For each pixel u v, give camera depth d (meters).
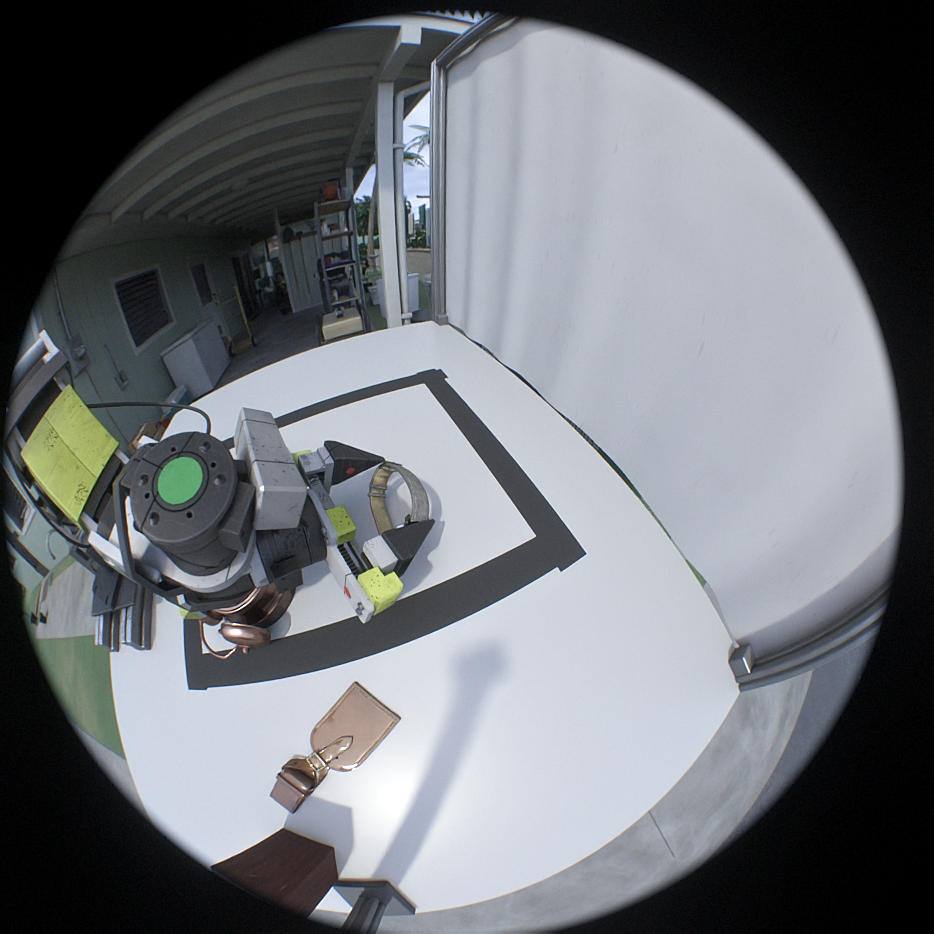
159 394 1.617
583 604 0.217
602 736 0.130
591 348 0.300
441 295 0.623
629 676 0.163
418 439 0.359
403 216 1.054
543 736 0.140
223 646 0.165
